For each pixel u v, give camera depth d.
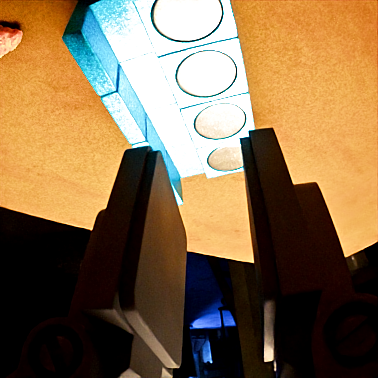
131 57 0.097
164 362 0.055
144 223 0.051
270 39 0.105
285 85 0.126
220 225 0.240
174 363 0.055
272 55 0.112
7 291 3.608
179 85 0.105
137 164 0.061
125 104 0.096
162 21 0.082
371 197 0.230
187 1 0.077
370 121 0.149
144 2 0.076
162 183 0.066
